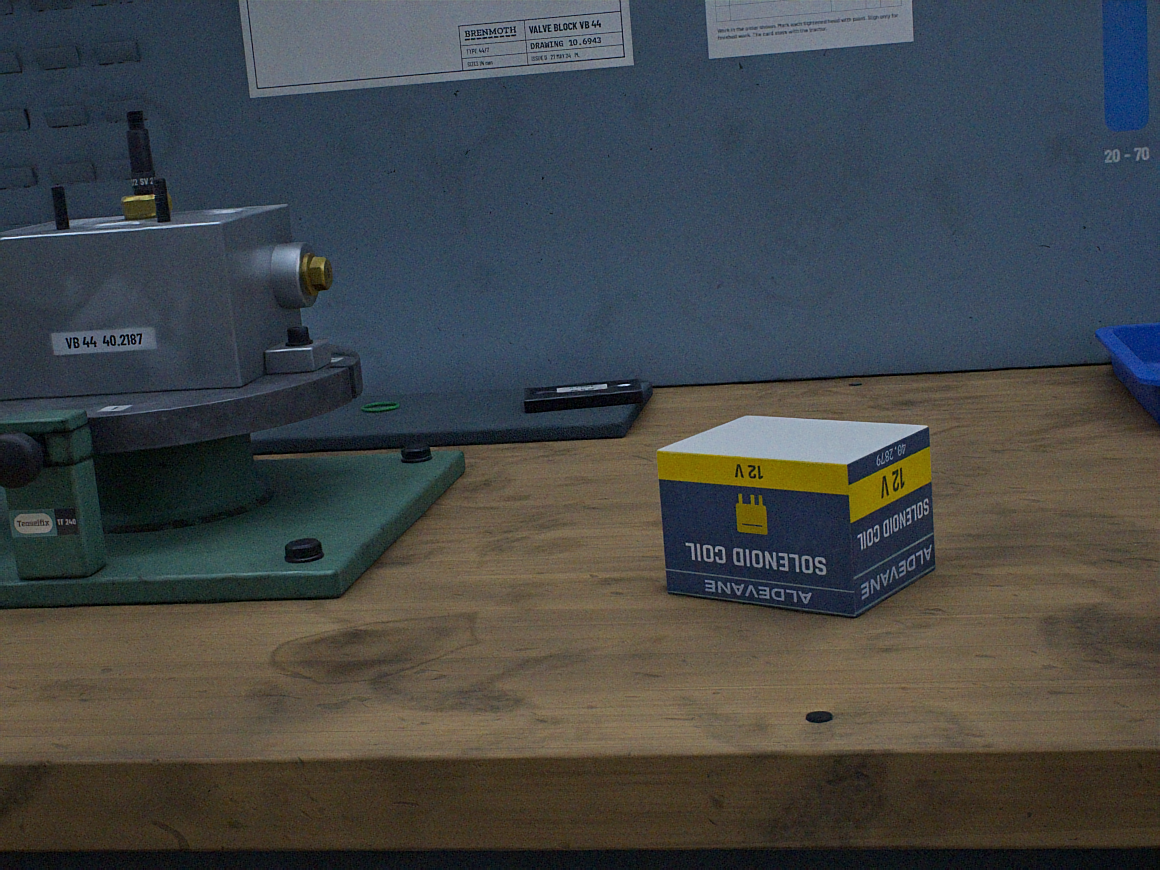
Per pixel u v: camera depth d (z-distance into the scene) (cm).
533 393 126.8
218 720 71.8
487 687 73.0
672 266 134.6
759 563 80.1
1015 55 127.3
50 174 141.7
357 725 69.9
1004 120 128.3
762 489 79.1
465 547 95.2
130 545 95.6
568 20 132.1
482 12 133.1
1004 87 127.9
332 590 87.4
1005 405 119.7
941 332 132.2
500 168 135.4
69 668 80.2
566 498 104.1
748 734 65.5
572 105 133.4
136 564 91.5
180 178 139.9
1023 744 62.5
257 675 77.0
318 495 103.6
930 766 63.1
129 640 83.6
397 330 139.4
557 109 133.7
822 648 74.3
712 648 75.5
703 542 81.7
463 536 97.5
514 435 120.7
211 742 69.4
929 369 132.9
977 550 86.5
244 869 73.2
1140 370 109.5
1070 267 129.7
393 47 134.8
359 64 135.5
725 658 74.1
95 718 73.3
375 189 137.4
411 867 71.9
